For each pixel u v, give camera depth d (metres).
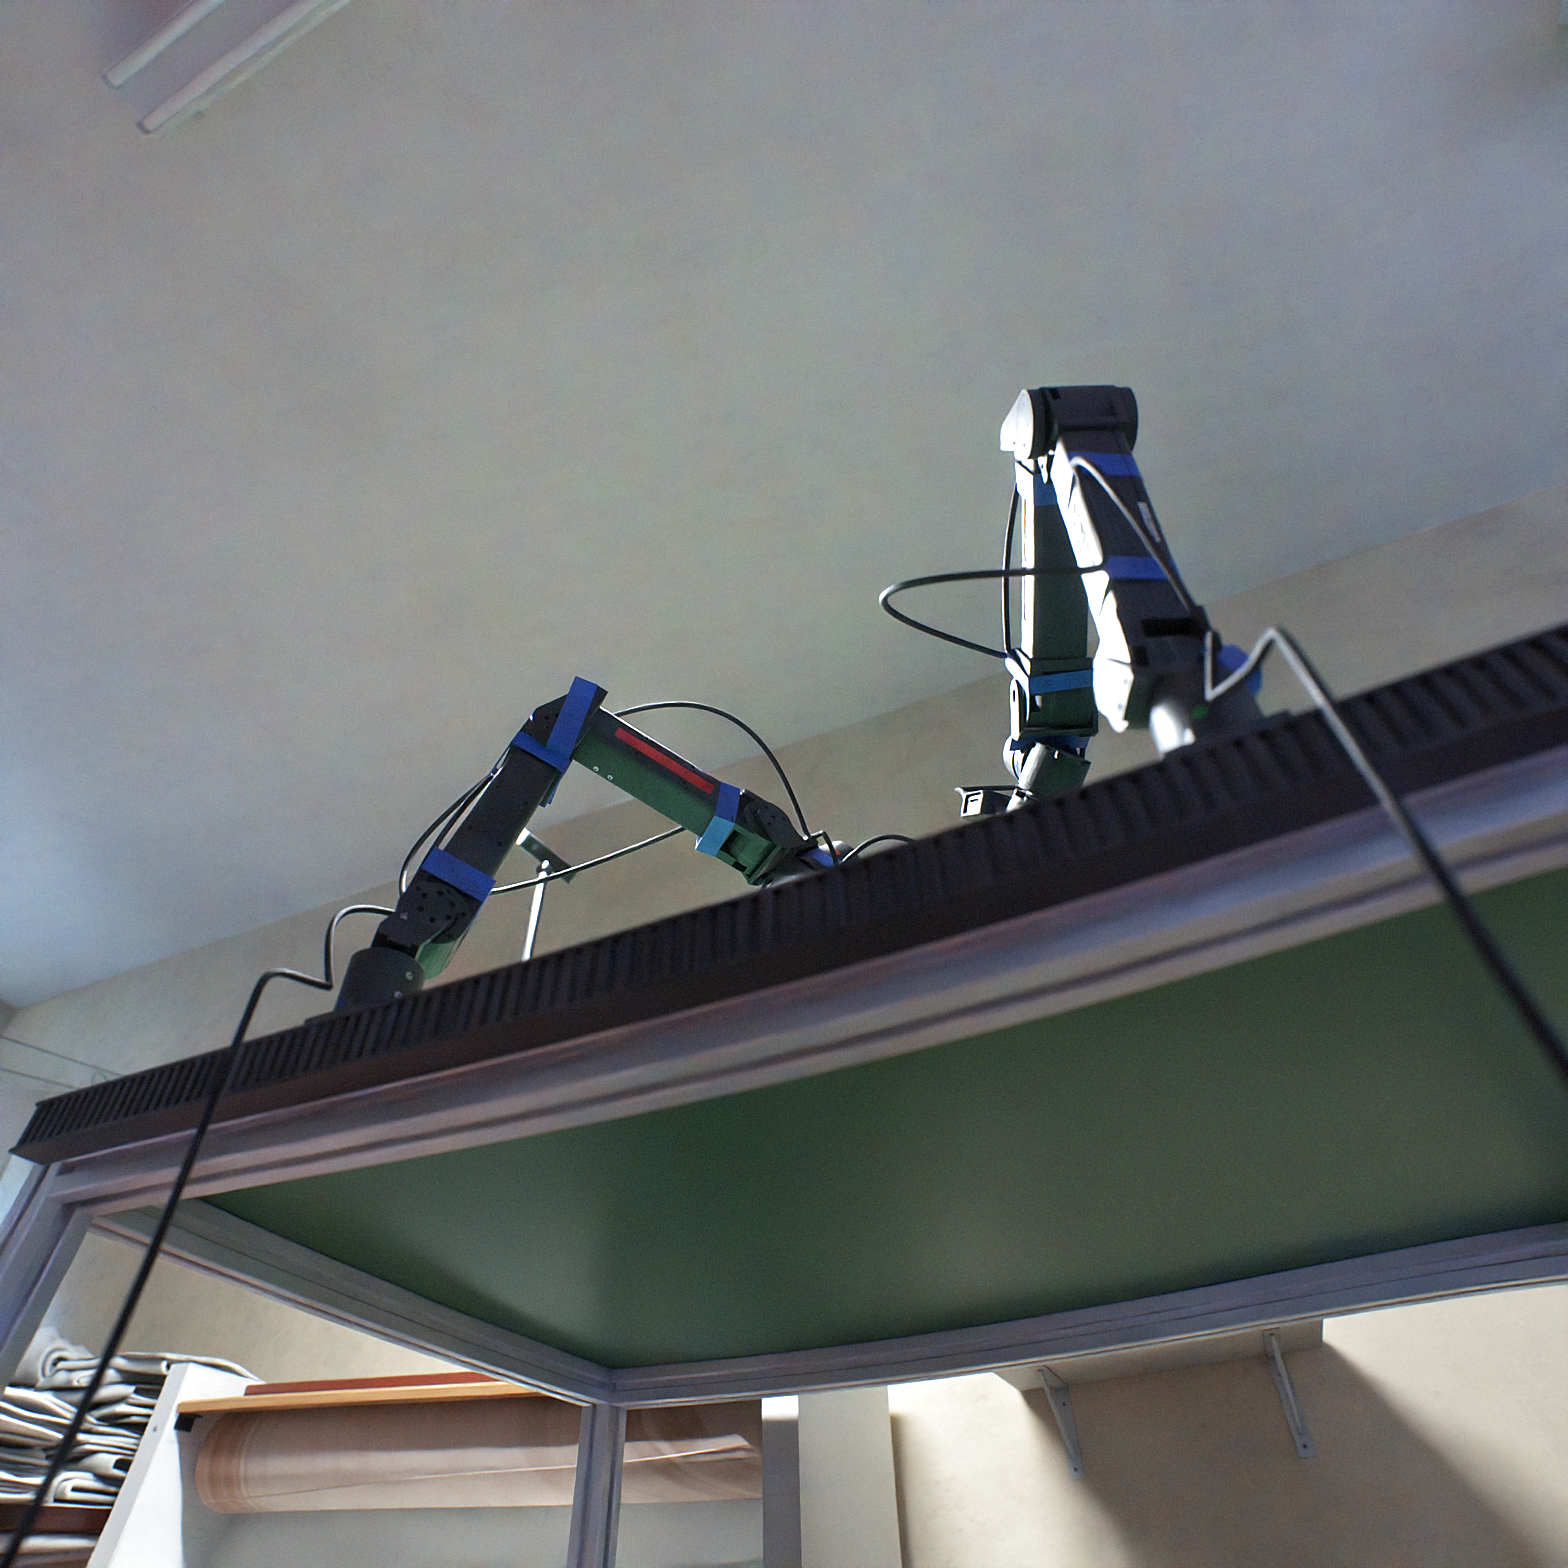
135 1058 3.361
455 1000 0.545
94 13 1.587
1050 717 0.838
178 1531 1.544
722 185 1.823
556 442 2.225
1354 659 2.195
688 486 2.315
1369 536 2.389
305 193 1.804
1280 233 1.865
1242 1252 0.900
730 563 2.473
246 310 1.968
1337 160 1.763
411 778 3.023
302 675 2.717
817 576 2.502
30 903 3.527
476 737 2.899
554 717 0.945
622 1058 0.509
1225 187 1.806
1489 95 1.684
